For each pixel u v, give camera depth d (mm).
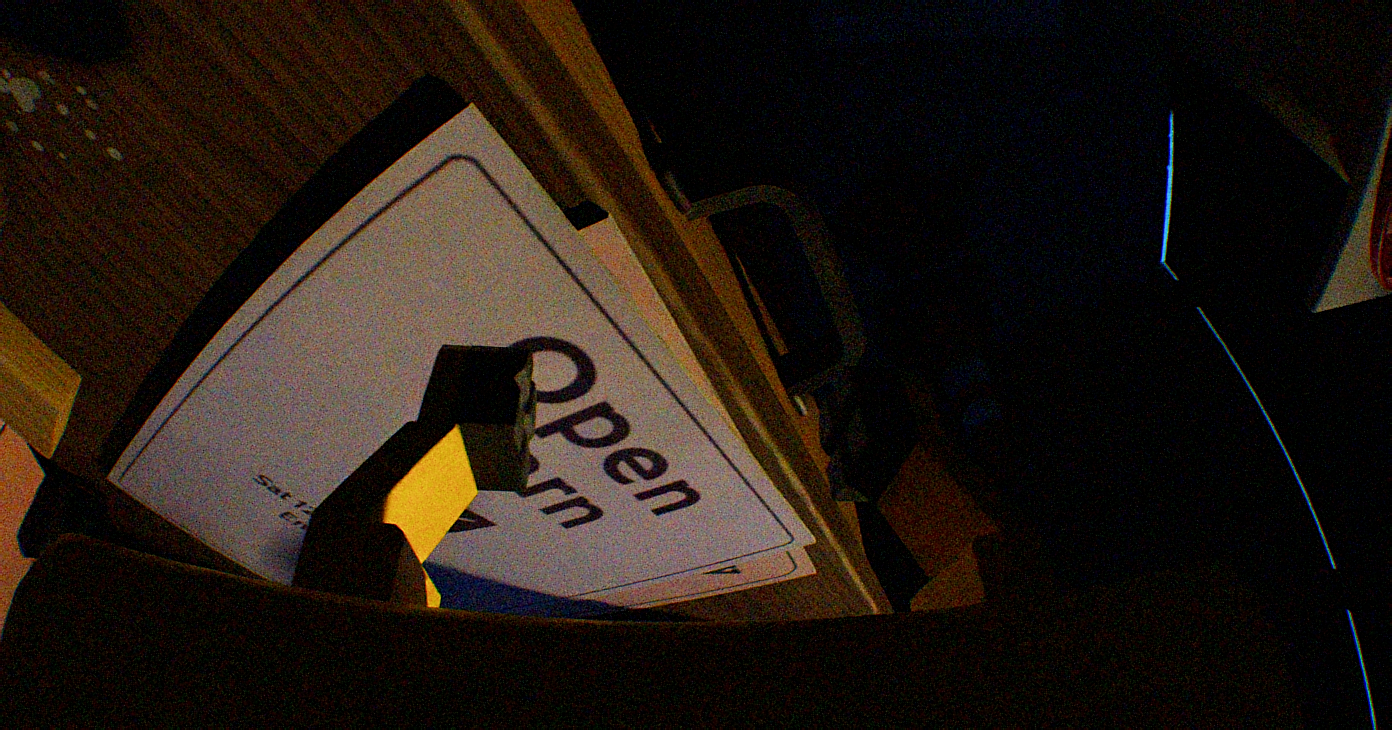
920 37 806
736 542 233
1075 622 56
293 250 127
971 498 77
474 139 105
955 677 52
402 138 108
